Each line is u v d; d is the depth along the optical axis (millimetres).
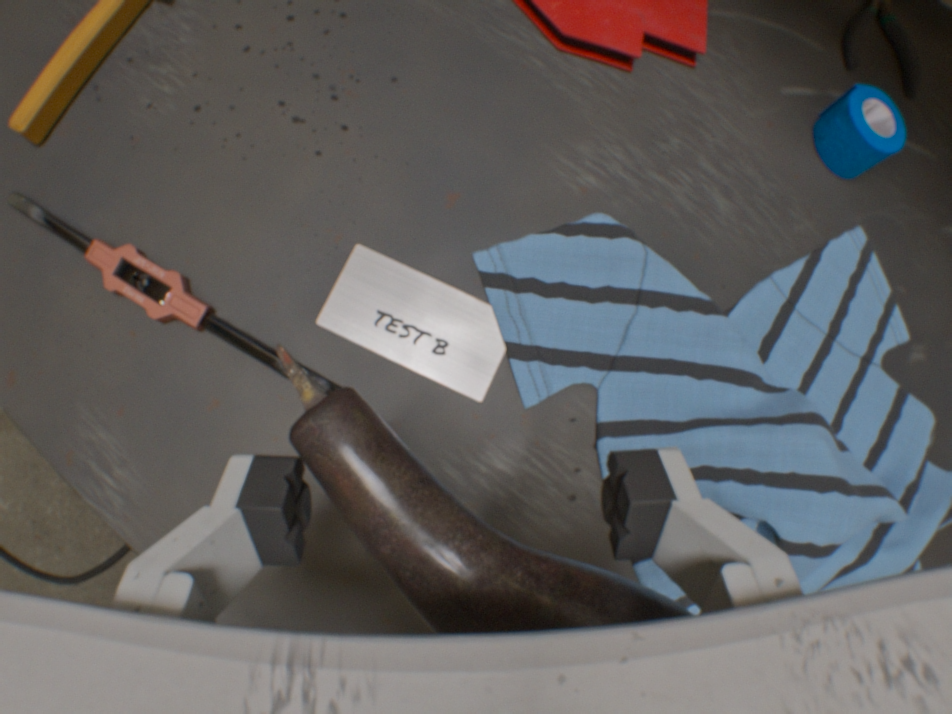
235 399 306
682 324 316
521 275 321
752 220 339
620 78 346
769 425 276
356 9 342
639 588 110
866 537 292
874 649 61
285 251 318
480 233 326
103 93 325
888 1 367
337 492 114
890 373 332
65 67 300
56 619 67
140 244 314
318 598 294
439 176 329
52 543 1109
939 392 334
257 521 103
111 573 1113
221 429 303
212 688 61
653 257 314
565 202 332
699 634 68
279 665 65
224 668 64
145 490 296
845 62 363
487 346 316
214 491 298
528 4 343
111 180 318
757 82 355
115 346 305
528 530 306
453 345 315
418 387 313
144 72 329
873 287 337
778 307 329
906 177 356
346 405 117
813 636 64
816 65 363
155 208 317
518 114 338
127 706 57
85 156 319
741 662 63
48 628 65
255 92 330
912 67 359
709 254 333
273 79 332
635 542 108
